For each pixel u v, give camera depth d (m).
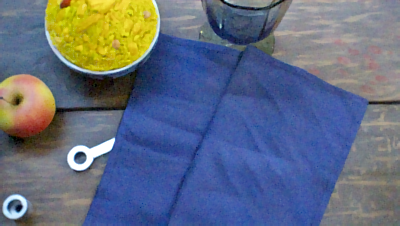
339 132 0.598
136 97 0.603
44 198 0.570
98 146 0.582
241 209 0.566
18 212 0.562
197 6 0.642
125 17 0.553
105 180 0.574
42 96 0.549
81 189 0.574
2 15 0.630
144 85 0.607
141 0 0.568
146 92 0.605
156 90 0.606
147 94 0.604
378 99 0.613
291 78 0.609
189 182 0.568
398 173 0.589
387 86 0.618
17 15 0.631
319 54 0.627
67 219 0.564
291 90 0.603
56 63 0.615
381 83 0.619
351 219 0.573
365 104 0.607
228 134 0.589
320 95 0.608
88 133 0.592
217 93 0.602
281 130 0.592
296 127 0.594
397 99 0.614
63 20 0.553
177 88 0.607
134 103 0.601
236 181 0.575
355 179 0.585
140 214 0.565
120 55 0.550
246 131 0.592
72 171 0.579
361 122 0.605
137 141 0.584
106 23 0.538
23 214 0.537
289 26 0.637
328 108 0.605
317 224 0.568
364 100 0.609
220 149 0.584
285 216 0.568
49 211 0.566
